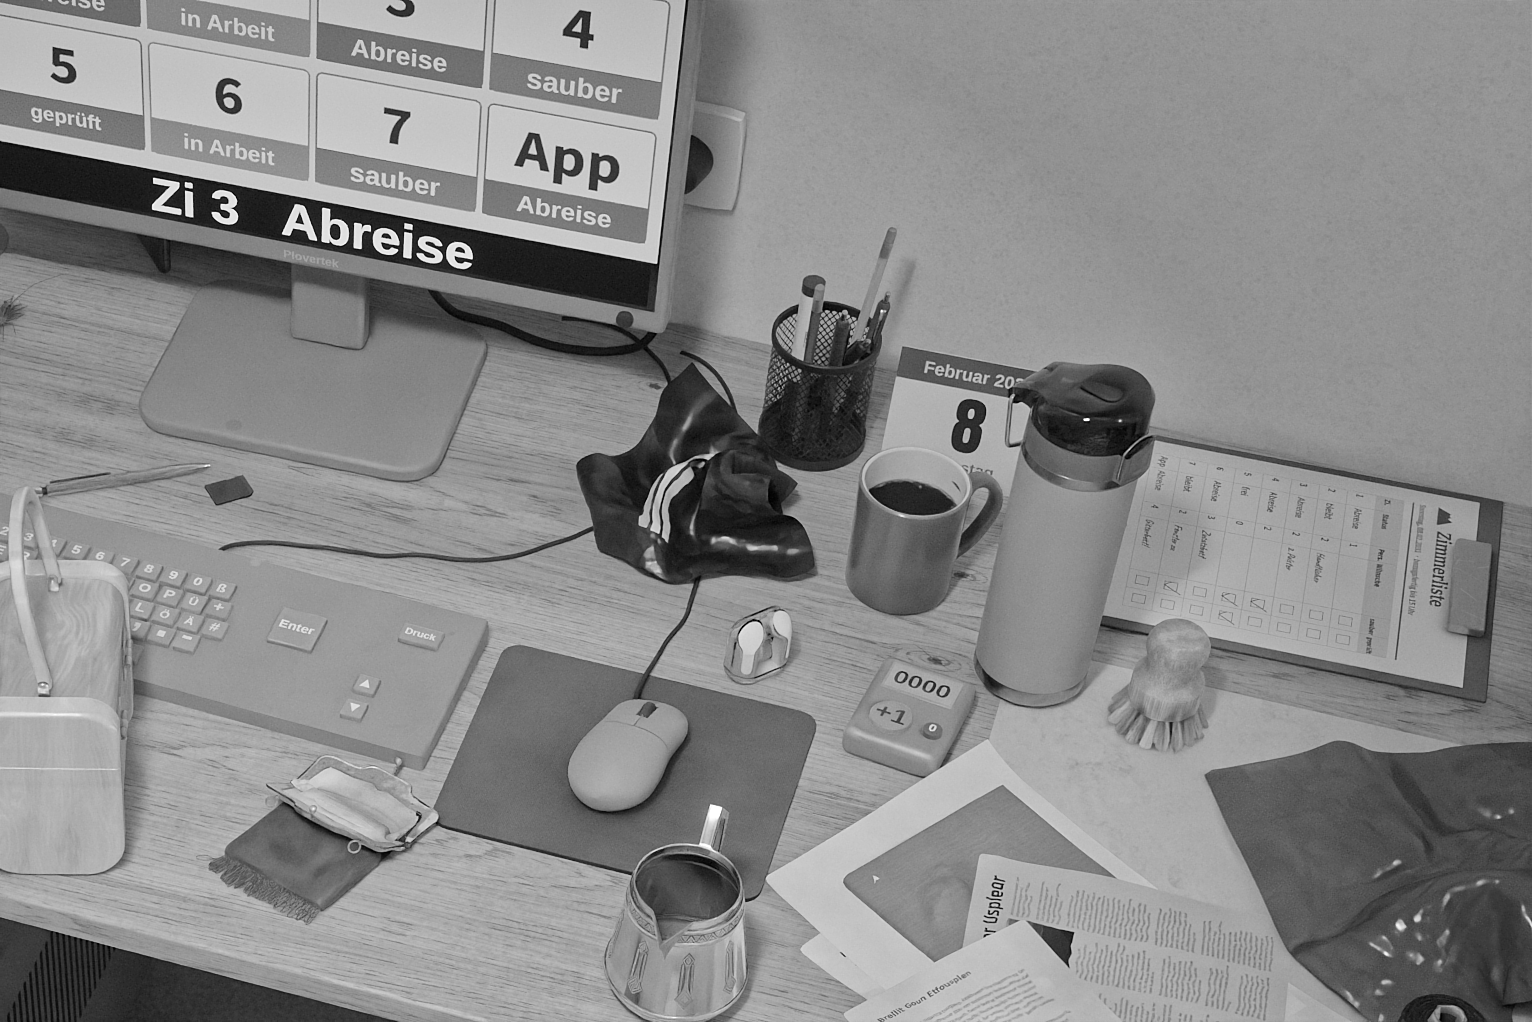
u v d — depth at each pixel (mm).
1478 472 2408
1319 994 2082
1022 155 2339
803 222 2441
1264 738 2238
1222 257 2347
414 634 2264
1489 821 2182
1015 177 2354
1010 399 2115
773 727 2236
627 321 2336
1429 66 2190
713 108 2384
